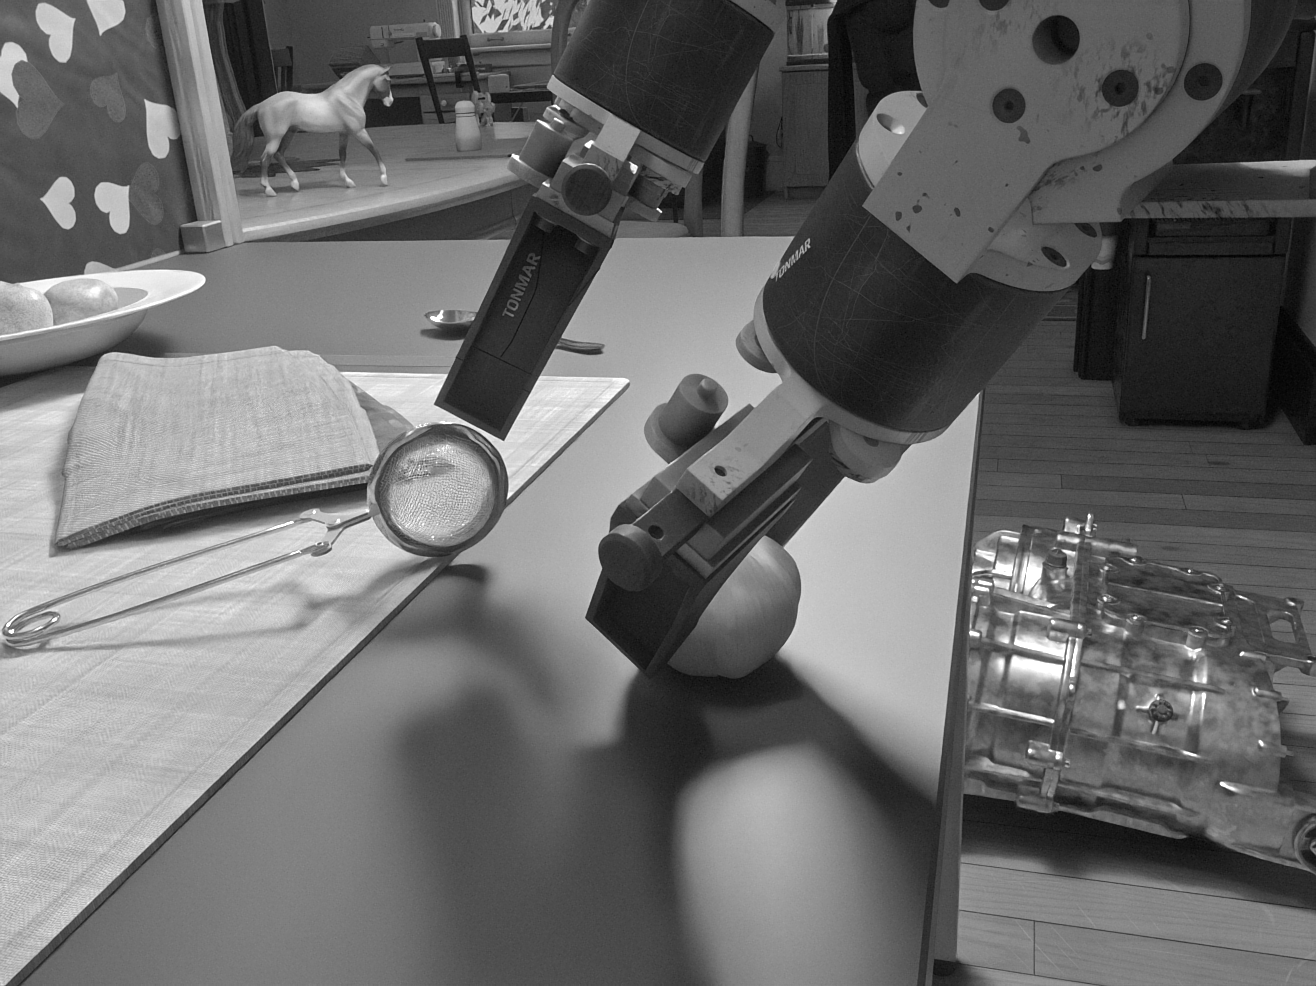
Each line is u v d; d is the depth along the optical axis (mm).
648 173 369
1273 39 219
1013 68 209
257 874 282
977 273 239
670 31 356
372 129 2690
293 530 474
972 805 1521
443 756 324
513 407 382
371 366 719
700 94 366
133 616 409
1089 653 1374
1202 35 195
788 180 6596
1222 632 1382
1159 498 2414
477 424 389
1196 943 1278
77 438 549
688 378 273
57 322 771
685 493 252
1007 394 3115
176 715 346
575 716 339
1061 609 1480
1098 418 2895
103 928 268
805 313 264
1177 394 2741
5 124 956
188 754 327
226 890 277
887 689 343
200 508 479
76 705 355
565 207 336
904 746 316
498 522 477
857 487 490
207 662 375
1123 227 2862
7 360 704
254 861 287
